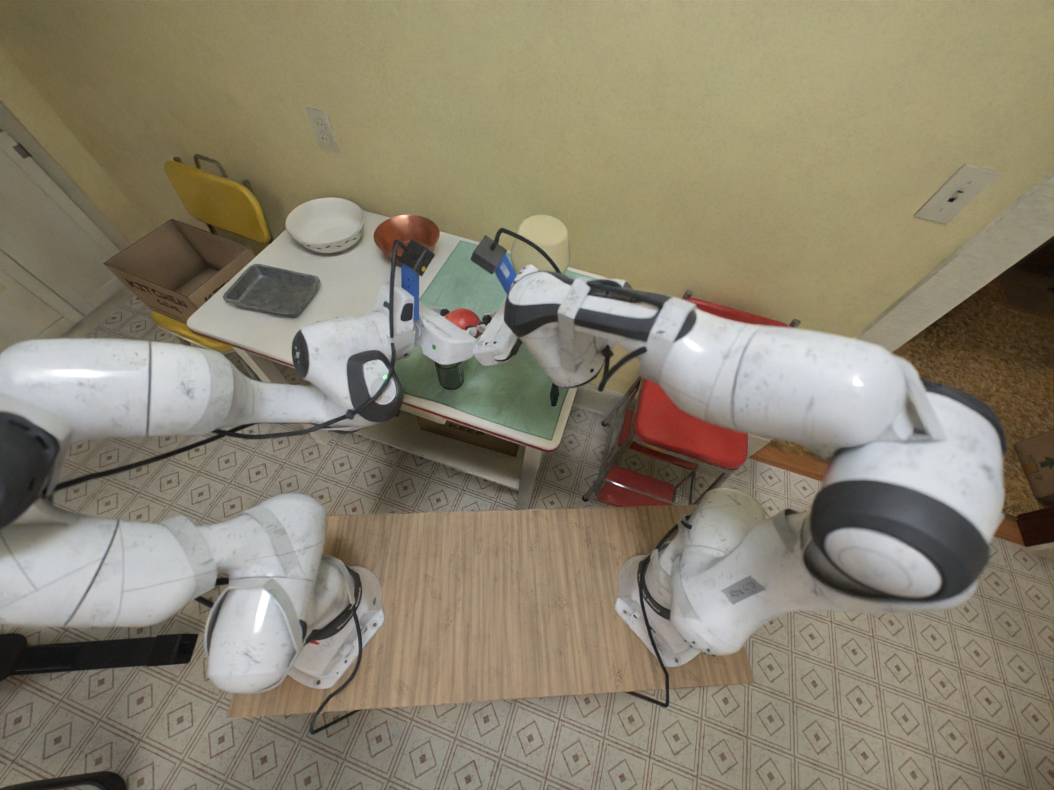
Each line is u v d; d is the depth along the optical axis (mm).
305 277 1128
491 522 958
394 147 1161
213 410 464
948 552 268
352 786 1182
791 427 347
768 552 478
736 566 515
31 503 358
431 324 729
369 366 594
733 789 1232
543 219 1035
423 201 1281
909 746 1315
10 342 1678
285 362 1025
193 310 1331
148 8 1068
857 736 1321
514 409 976
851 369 314
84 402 387
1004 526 1745
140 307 2087
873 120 781
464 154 1109
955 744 1326
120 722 1224
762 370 350
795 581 447
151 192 1699
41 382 369
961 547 268
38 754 1176
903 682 1410
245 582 512
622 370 1634
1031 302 2560
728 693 1361
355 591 738
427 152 1140
